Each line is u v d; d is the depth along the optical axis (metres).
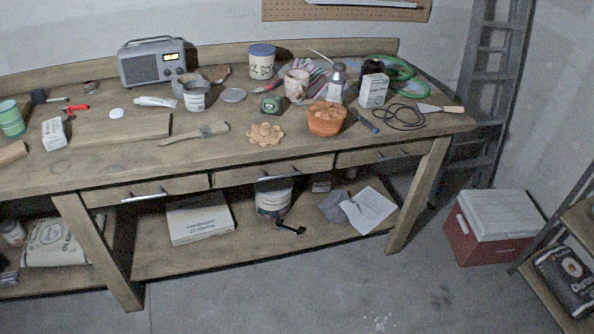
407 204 1.512
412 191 1.459
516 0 1.555
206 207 1.598
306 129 1.062
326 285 1.622
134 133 0.959
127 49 1.124
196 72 1.331
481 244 1.574
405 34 1.603
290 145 0.993
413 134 1.116
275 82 1.251
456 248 1.763
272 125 1.066
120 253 1.404
